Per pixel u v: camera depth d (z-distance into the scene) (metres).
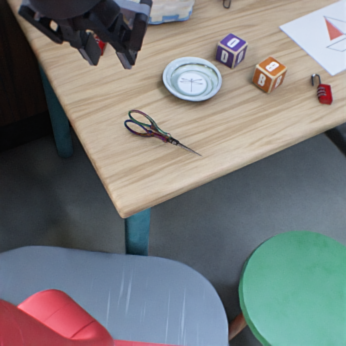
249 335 1.099
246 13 0.912
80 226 1.212
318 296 0.848
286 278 0.862
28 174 1.280
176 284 0.841
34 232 1.192
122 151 0.714
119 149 0.716
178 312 0.814
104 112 0.751
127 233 0.838
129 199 0.672
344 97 0.814
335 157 1.398
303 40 0.882
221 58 0.820
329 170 1.371
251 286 0.849
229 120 0.764
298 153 1.394
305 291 0.852
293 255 0.888
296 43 0.878
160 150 0.721
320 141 1.426
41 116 1.277
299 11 0.931
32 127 1.293
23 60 1.098
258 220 1.264
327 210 1.298
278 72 0.775
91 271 0.840
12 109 1.205
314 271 0.874
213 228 1.241
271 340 0.800
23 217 1.211
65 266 0.841
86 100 0.761
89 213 1.234
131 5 0.418
